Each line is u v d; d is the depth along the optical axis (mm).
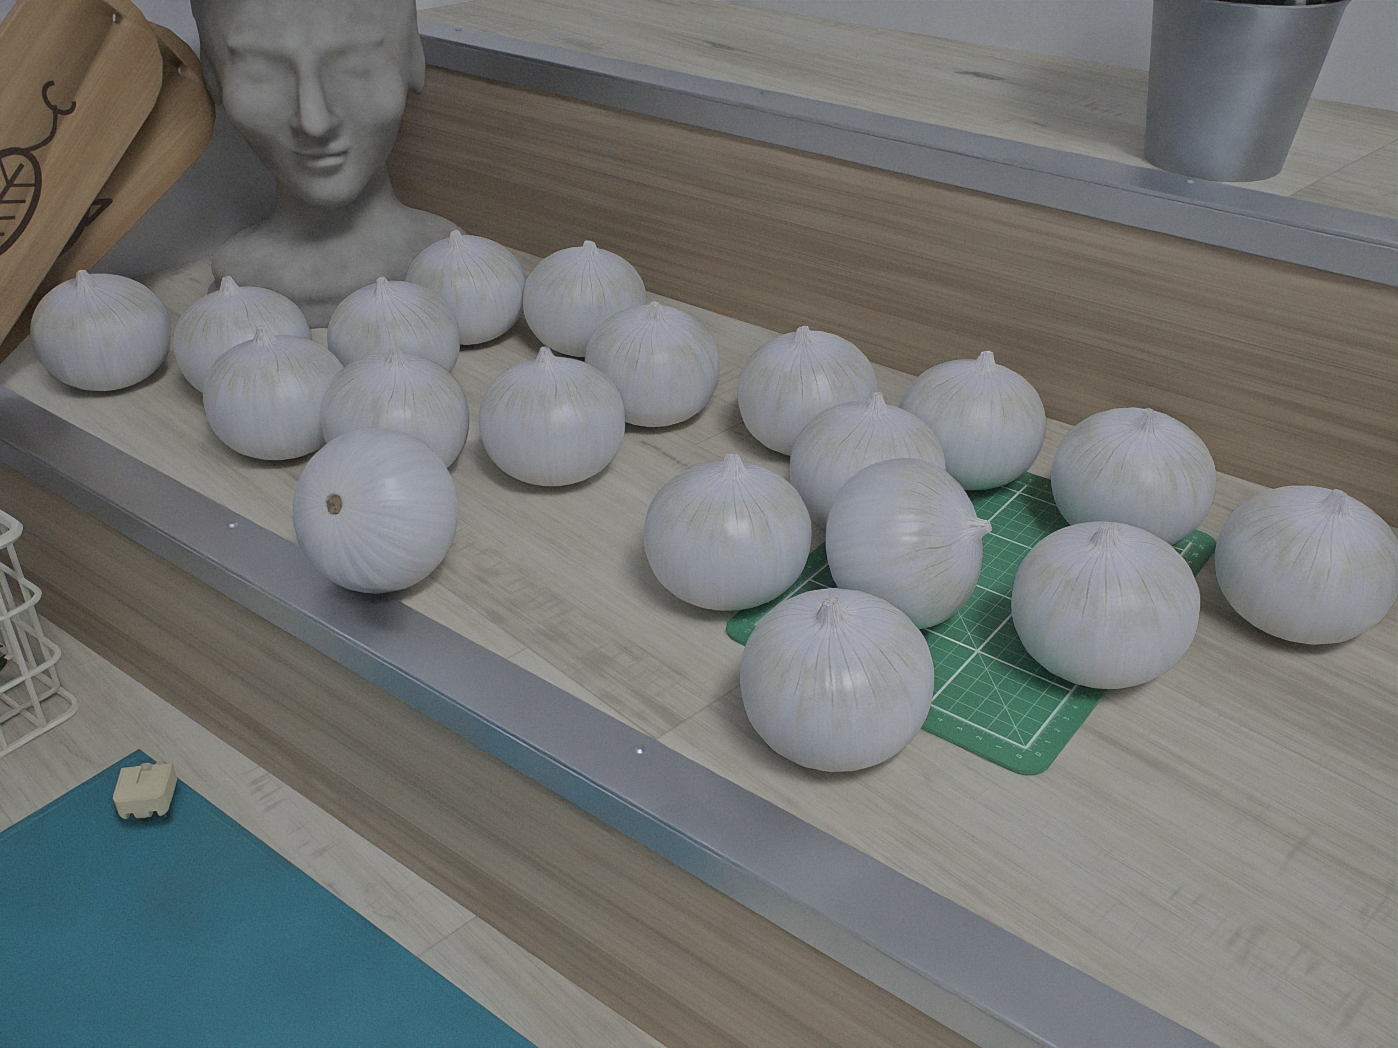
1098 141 836
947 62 998
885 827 561
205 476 797
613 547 736
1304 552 628
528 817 637
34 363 922
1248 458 792
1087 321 817
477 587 704
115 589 835
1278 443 777
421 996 676
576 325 892
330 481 655
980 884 535
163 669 844
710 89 923
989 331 862
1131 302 794
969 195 828
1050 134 848
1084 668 602
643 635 670
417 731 668
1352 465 756
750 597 654
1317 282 723
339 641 671
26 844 761
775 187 915
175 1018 664
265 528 746
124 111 872
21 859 751
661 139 957
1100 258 793
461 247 916
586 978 673
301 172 911
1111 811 569
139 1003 672
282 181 953
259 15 852
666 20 1108
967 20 1045
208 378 784
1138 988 494
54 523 849
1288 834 559
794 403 774
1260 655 659
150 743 833
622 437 779
